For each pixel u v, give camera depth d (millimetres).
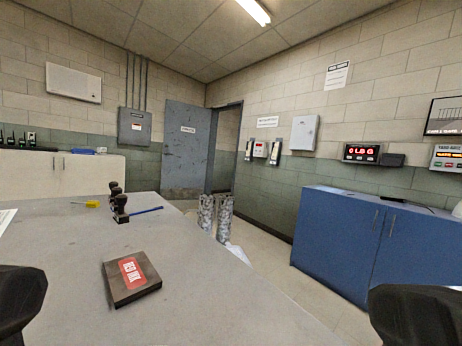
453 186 1267
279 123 2408
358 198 1369
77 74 2384
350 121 1762
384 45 1562
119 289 264
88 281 289
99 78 2548
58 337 205
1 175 1894
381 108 1577
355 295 1359
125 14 2026
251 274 351
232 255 409
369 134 1643
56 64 2242
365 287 1311
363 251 1321
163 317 243
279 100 2409
